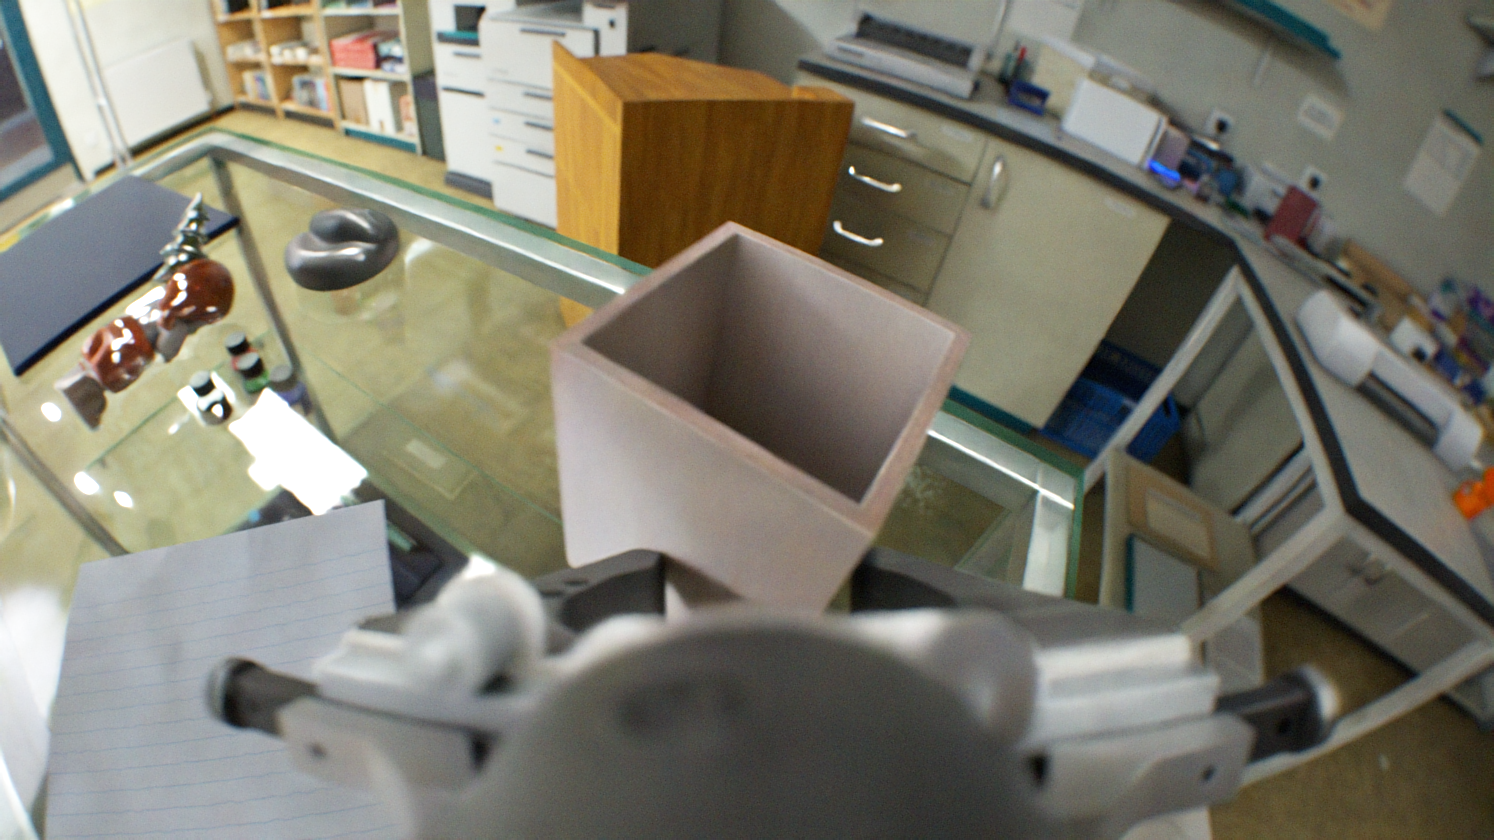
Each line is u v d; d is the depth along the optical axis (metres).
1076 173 1.079
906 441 0.115
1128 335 1.708
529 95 1.776
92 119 2.849
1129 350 1.734
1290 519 1.035
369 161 2.856
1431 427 0.430
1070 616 0.076
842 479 0.199
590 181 1.236
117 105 2.909
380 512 0.214
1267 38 0.877
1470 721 0.652
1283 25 0.731
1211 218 0.923
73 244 0.358
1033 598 0.087
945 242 1.399
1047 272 1.265
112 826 0.121
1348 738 0.491
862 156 1.394
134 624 0.170
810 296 0.166
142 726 0.146
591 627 0.120
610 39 1.530
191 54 3.190
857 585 0.133
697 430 0.115
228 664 0.082
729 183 1.114
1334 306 0.529
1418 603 0.765
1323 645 1.034
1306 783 0.774
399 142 2.933
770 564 0.124
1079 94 1.094
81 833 0.116
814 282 0.162
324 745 0.069
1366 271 0.955
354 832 0.136
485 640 0.069
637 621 0.062
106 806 0.124
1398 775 0.672
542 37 1.619
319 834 0.134
